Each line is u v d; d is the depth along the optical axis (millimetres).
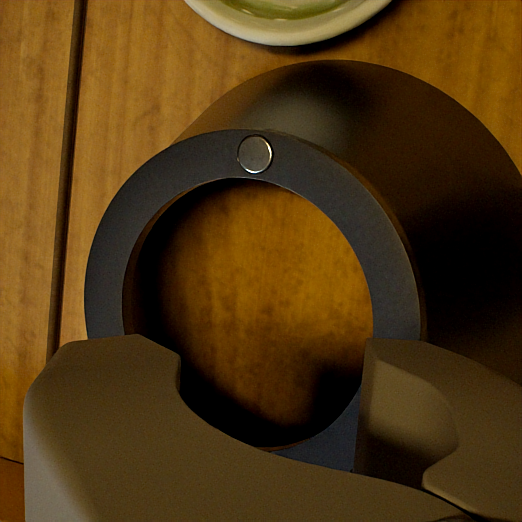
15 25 418
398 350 225
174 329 406
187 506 152
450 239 315
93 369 201
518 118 347
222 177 317
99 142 409
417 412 201
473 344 322
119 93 403
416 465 202
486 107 351
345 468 312
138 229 330
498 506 156
